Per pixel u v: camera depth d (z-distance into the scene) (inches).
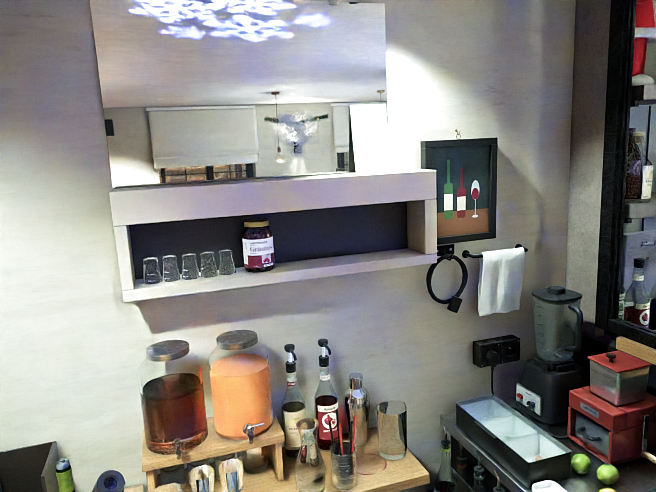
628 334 66.44
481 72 66.56
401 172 59.90
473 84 66.49
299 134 60.44
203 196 53.56
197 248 58.82
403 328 69.17
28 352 55.66
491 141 66.98
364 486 58.10
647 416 58.34
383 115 62.90
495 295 69.84
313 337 65.43
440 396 72.74
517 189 71.07
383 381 69.55
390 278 67.38
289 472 61.25
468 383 73.84
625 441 59.00
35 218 53.79
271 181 55.47
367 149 62.36
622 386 59.11
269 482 59.59
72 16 51.87
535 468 56.05
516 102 68.82
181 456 54.01
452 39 64.62
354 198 58.62
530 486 56.27
